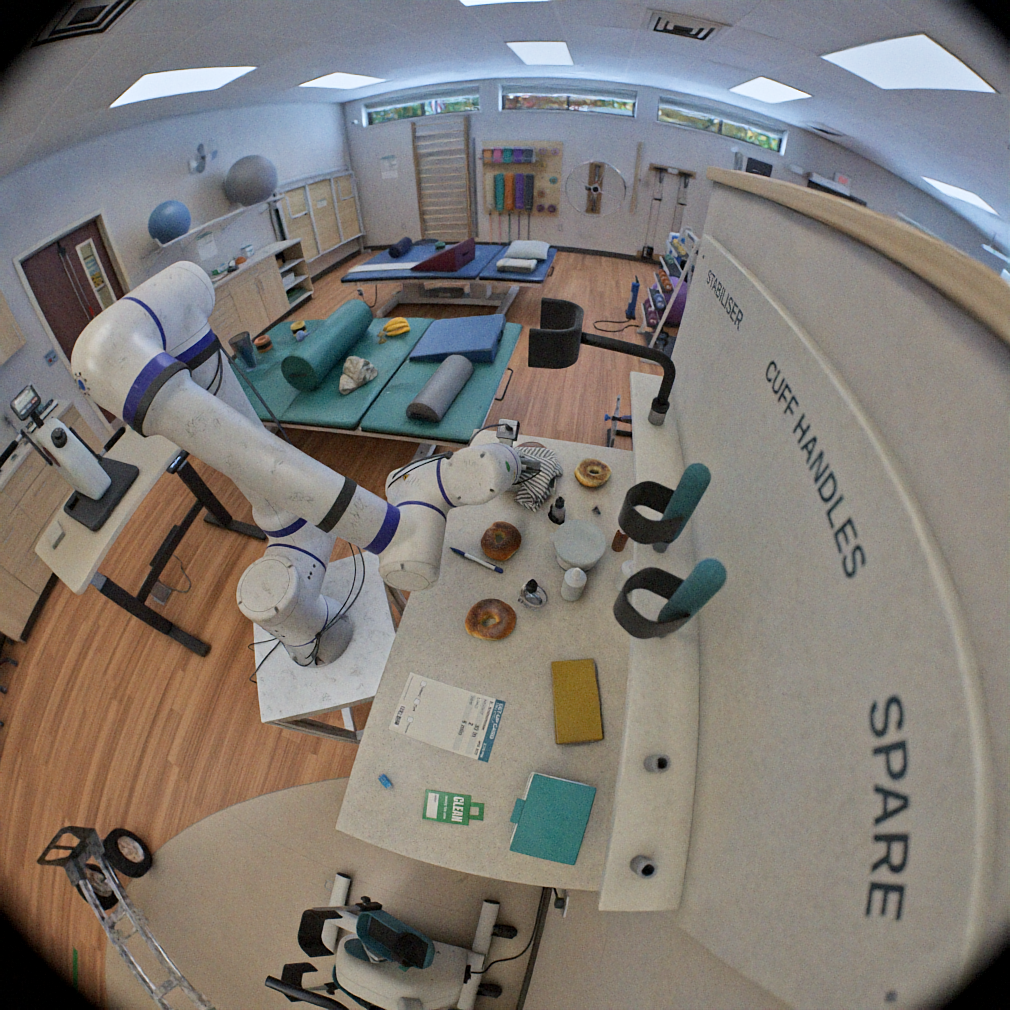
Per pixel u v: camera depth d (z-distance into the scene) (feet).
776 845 0.542
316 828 3.376
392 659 2.361
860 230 0.585
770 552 1.037
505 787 1.853
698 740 1.180
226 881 2.502
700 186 13.682
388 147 14.368
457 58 7.873
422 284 12.683
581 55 7.446
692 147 12.263
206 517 6.449
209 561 5.934
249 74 4.822
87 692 3.723
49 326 4.668
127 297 0.997
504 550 2.836
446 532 3.044
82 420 5.550
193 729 3.927
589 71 9.402
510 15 4.499
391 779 1.844
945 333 0.416
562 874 1.488
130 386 0.992
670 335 11.485
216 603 5.398
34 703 3.055
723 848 0.732
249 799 3.446
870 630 0.544
